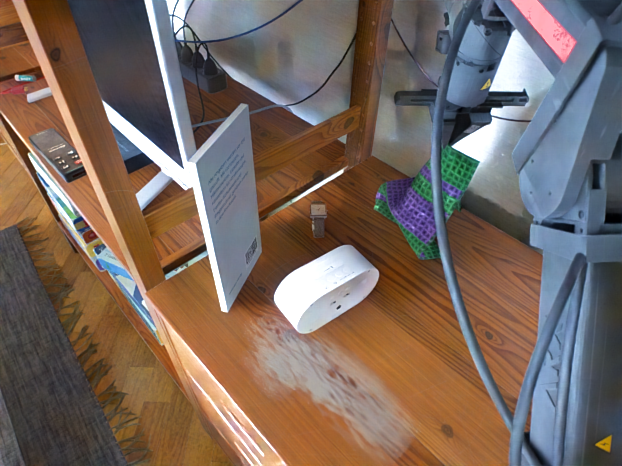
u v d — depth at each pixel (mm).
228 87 1060
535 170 290
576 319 254
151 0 470
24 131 901
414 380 520
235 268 570
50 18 347
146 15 490
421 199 645
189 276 624
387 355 543
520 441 230
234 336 557
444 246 258
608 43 216
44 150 819
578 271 247
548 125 269
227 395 502
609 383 276
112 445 1036
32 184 1738
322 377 519
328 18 893
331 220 716
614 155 257
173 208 580
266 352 542
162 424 1082
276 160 680
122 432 1064
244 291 608
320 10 898
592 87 232
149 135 691
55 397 1115
